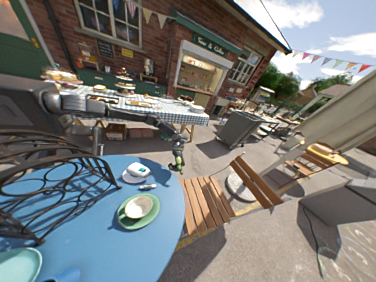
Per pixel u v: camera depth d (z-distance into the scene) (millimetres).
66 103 433
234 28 2782
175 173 1392
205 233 933
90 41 2125
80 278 266
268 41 3274
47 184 411
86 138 1504
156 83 2724
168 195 495
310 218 1345
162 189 512
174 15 1986
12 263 258
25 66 2076
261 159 2280
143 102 1406
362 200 1092
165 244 356
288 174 2061
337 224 1245
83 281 264
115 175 510
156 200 449
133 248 330
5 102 364
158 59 2707
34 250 270
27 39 1875
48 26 1849
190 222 625
